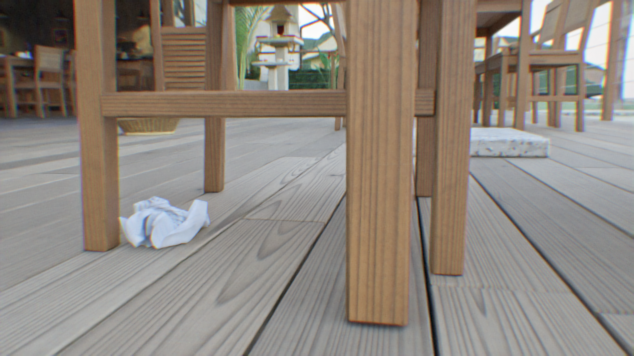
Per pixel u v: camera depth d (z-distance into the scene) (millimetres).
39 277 491
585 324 378
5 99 6055
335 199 866
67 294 447
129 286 466
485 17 2984
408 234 356
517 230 651
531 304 417
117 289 458
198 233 651
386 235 357
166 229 595
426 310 408
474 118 3495
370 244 361
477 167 1251
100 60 529
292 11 10929
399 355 336
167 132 2585
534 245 594
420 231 727
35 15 12685
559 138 2127
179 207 811
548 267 508
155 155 1593
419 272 498
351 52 340
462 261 480
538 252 576
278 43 7544
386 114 342
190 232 604
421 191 878
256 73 7611
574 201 837
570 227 663
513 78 7061
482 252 560
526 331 368
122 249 583
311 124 3496
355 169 354
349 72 343
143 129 2519
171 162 1407
